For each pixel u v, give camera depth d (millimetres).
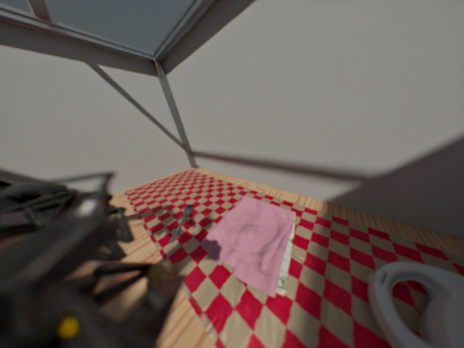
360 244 323
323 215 430
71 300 83
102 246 85
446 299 185
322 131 385
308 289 247
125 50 577
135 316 89
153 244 378
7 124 438
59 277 68
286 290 249
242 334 201
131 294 265
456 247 297
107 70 577
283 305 229
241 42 401
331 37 284
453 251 290
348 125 341
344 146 369
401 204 354
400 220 374
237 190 645
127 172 746
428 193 311
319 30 289
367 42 258
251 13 350
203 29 457
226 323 214
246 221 401
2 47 398
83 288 112
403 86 257
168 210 533
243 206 468
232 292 253
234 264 289
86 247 77
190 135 898
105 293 131
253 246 315
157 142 826
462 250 290
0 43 394
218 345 193
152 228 441
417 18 216
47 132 503
